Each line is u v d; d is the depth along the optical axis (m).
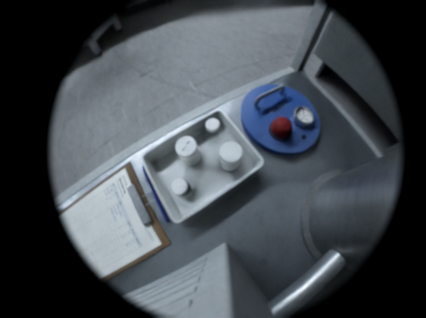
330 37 0.483
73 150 0.508
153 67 0.688
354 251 0.159
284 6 1.107
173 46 0.762
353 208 0.176
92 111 0.586
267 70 0.677
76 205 0.298
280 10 1.046
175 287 0.158
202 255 0.279
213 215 0.312
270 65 0.694
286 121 0.340
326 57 0.557
